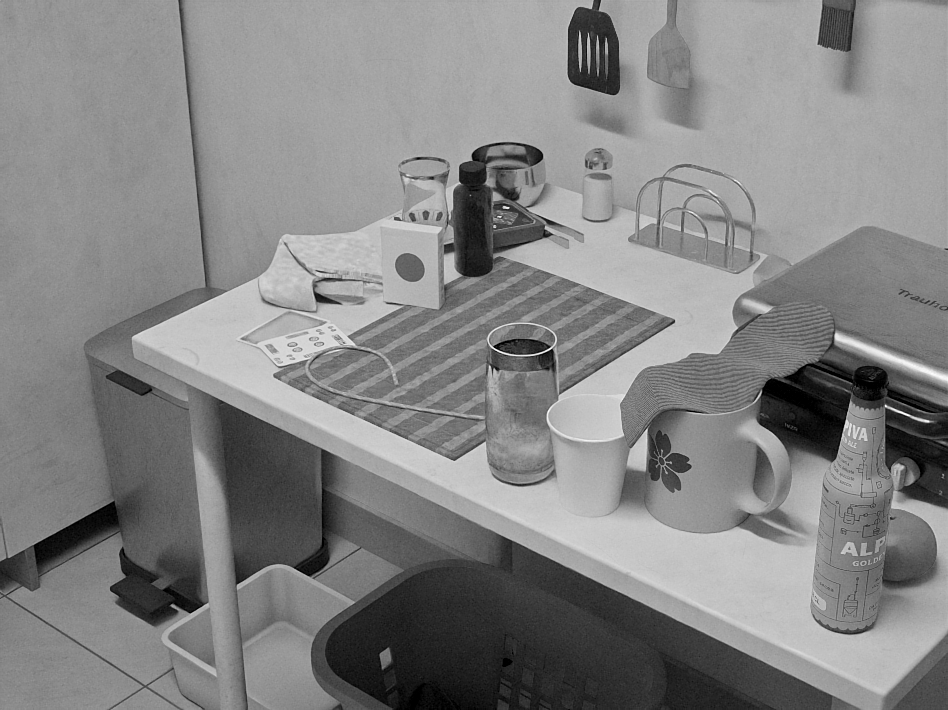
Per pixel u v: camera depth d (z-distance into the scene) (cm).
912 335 160.1
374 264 194.8
